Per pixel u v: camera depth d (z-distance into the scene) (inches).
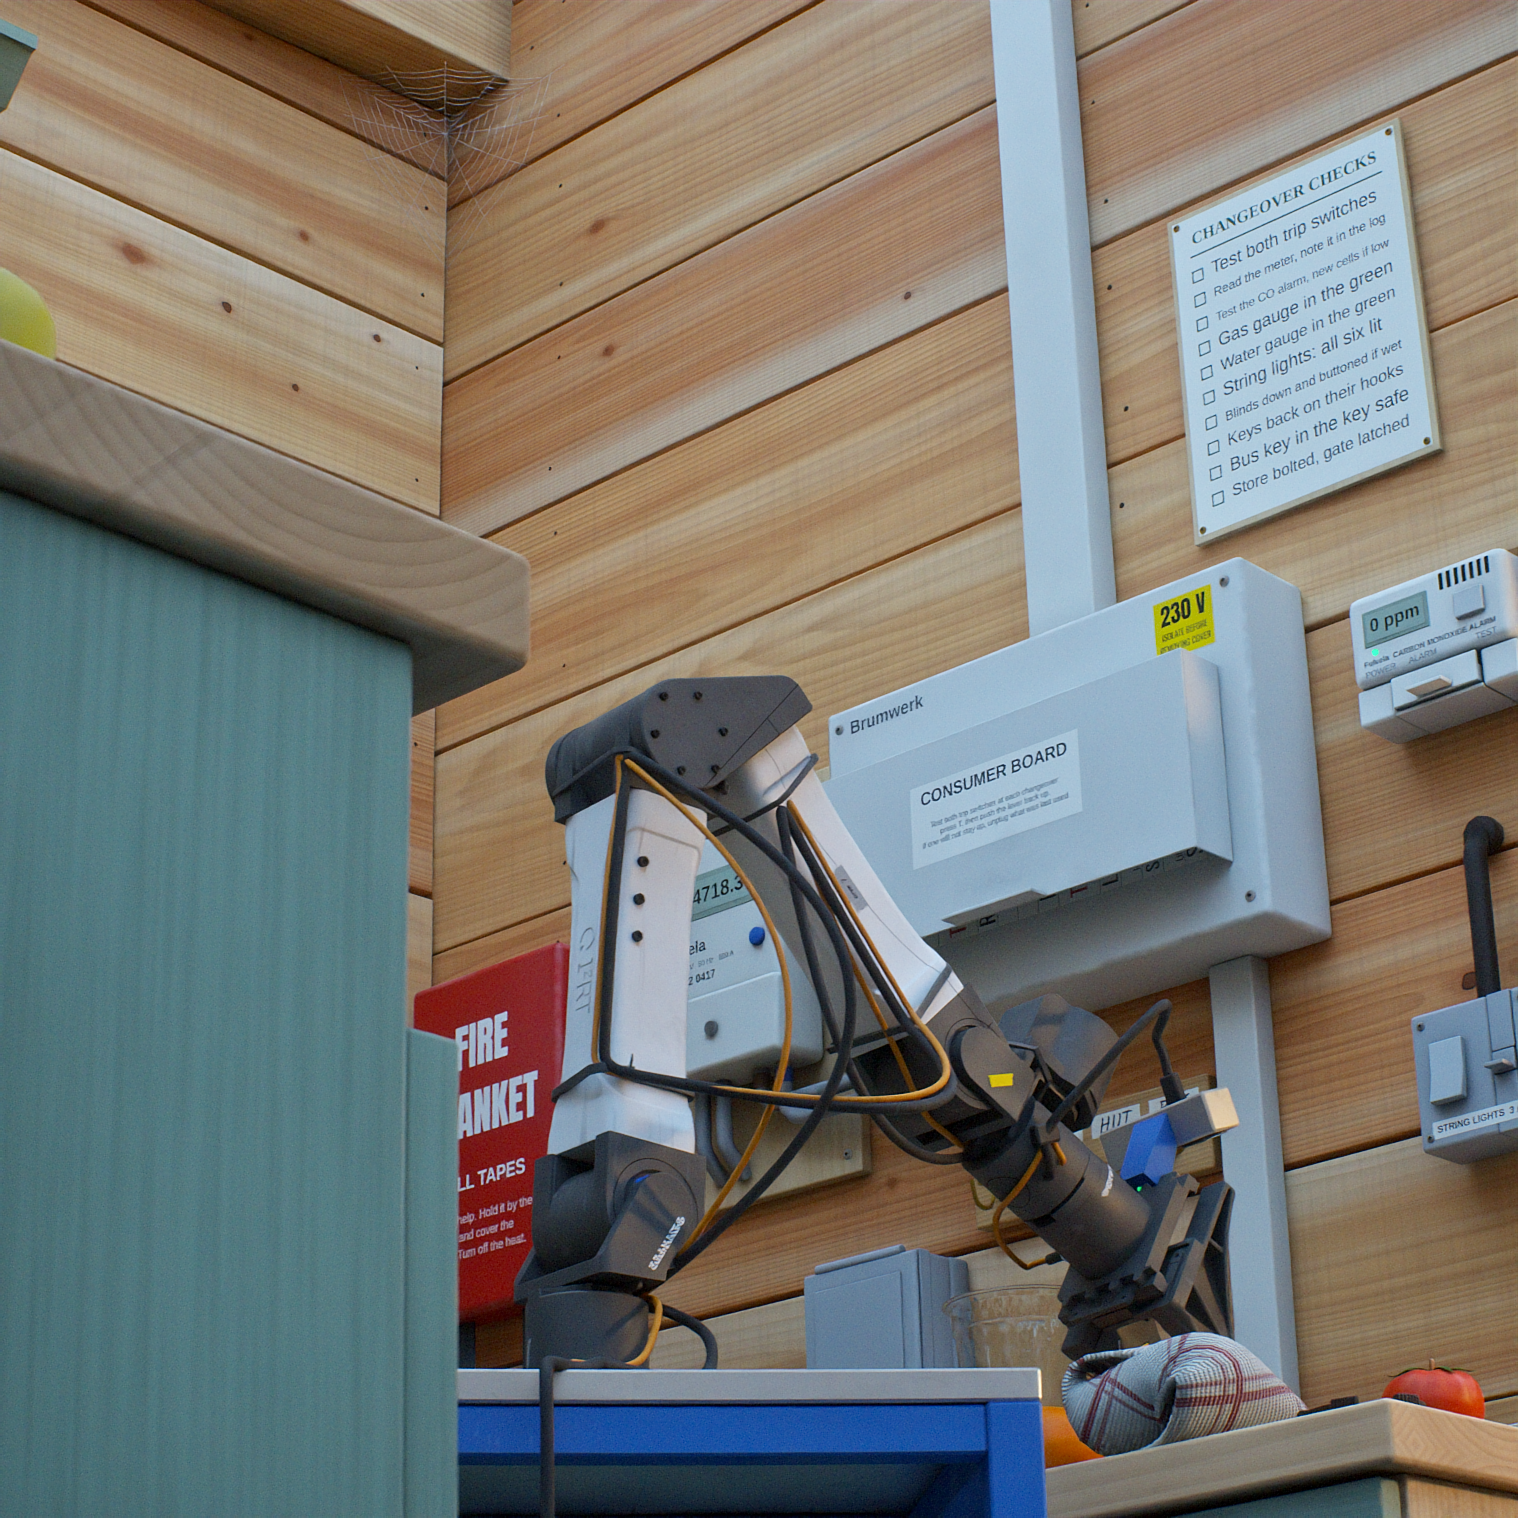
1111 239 102.55
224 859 28.33
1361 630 89.29
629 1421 61.29
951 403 105.17
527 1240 105.18
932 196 108.35
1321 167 96.91
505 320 121.85
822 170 112.29
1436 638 87.55
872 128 111.18
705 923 102.36
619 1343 66.79
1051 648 95.17
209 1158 27.28
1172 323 99.79
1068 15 105.76
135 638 28.28
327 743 29.60
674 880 71.97
